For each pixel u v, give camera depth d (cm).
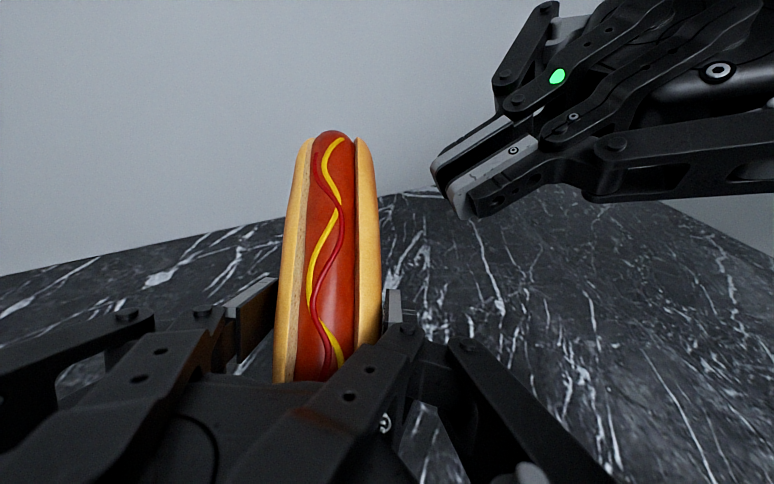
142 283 32.8
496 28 43.1
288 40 30.7
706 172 8.4
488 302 37.8
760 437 29.2
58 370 6.3
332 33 32.4
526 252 46.9
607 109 9.5
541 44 12.8
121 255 35.4
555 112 12.4
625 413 29.2
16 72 22.8
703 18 8.8
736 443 28.4
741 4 8.4
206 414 5.1
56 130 26.1
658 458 26.4
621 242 53.1
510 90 12.2
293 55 31.8
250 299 10.2
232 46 28.6
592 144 9.7
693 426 29.1
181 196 35.3
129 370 5.2
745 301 45.2
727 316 42.0
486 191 10.5
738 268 51.9
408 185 55.7
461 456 7.1
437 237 46.7
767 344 38.9
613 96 9.3
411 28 36.6
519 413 5.8
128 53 25.3
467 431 7.6
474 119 53.3
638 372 32.9
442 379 8.1
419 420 26.1
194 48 27.3
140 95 27.5
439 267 41.5
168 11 24.9
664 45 9.2
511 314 36.8
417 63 40.2
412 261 41.6
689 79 8.9
